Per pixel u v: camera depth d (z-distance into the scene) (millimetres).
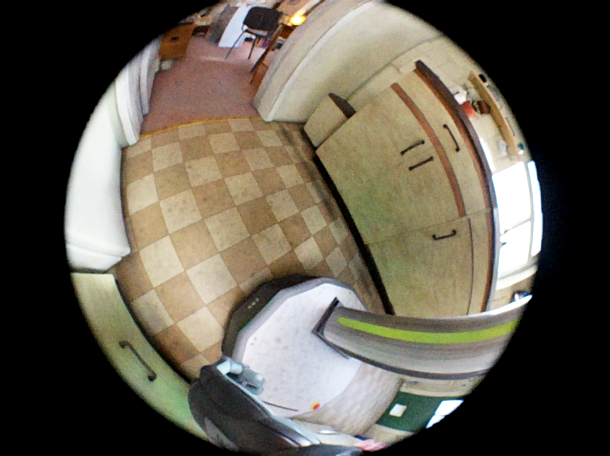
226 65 738
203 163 514
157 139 380
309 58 411
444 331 124
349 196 804
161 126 392
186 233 421
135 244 285
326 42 318
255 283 523
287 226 684
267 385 211
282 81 548
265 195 660
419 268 632
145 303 253
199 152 509
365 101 807
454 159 332
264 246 590
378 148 565
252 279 521
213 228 487
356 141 625
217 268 458
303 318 333
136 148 305
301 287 361
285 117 870
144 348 124
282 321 300
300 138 949
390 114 445
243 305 384
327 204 901
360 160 660
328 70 537
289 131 903
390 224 683
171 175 418
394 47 304
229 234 518
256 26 375
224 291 447
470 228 360
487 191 248
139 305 232
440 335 124
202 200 484
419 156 446
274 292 352
